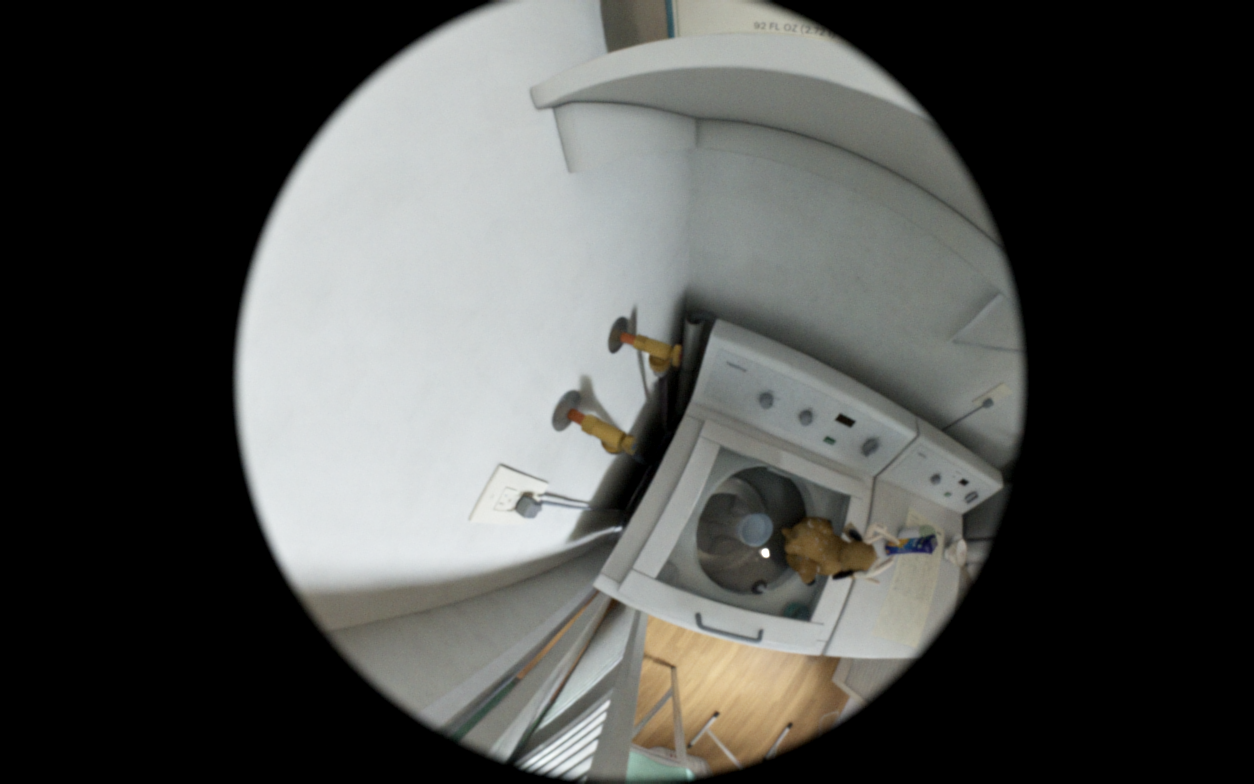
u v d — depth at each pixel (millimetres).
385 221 54
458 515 165
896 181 114
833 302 400
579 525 536
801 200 278
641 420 703
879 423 339
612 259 268
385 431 90
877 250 236
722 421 580
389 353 85
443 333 119
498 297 152
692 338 695
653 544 430
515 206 125
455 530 162
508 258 144
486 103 55
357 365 66
